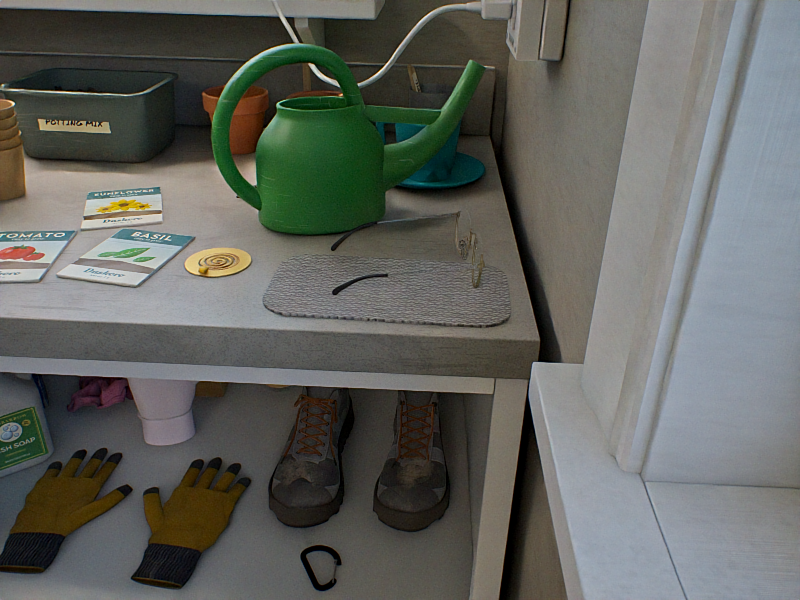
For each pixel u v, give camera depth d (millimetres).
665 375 344
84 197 836
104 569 863
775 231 301
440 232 769
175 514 921
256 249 719
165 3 888
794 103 275
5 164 801
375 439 1089
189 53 1088
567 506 353
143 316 596
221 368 635
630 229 362
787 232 301
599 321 406
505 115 1087
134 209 798
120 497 954
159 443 1062
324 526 932
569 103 603
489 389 633
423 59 1077
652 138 336
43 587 839
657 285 329
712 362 334
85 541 901
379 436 1095
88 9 896
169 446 1063
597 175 495
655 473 368
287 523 909
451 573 870
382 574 867
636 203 355
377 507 928
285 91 1089
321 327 587
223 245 726
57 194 842
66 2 893
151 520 916
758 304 318
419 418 991
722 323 324
